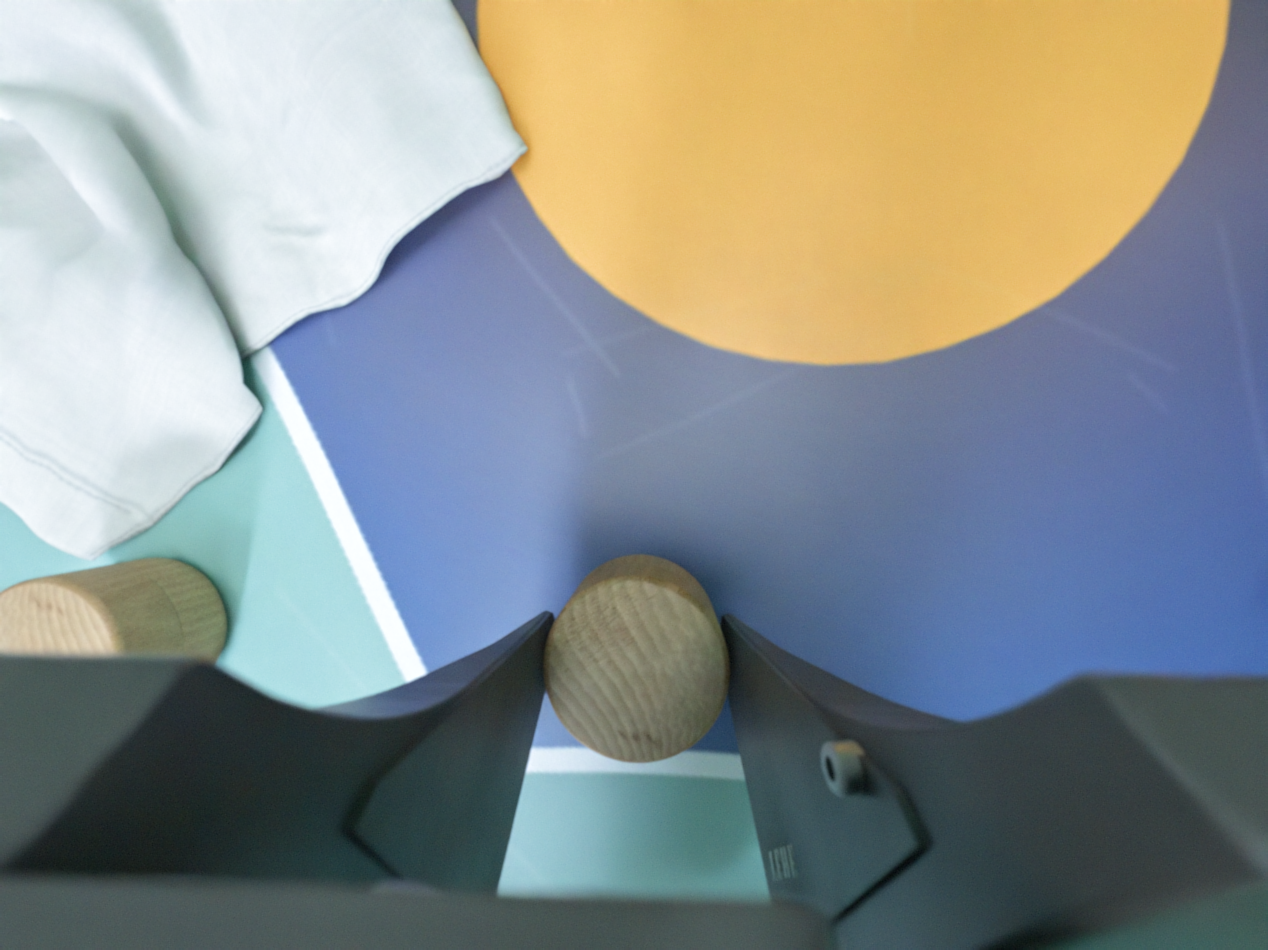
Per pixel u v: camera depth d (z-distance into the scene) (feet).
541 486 0.515
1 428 0.512
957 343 0.489
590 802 0.510
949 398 0.489
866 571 0.493
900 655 0.490
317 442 0.532
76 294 0.479
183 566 0.519
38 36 0.460
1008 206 0.487
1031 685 0.482
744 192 0.504
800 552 0.497
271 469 0.535
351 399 0.530
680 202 0.508
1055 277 0.483
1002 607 0.484
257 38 0.465
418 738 0.198
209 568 0.539
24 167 0.524
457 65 0.476
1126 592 0.477
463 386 0.522
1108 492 0.479
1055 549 0.481
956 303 0.489
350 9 0.444
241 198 0.526
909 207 0.493
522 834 0.514
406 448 0.525
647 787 0.506
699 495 0.505
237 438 0.518
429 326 0.525
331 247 0.522
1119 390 0.479
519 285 0.518
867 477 0.494
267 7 0.442
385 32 0.459
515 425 0.518
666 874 0.504
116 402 0.507
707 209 0.506
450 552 0.521
